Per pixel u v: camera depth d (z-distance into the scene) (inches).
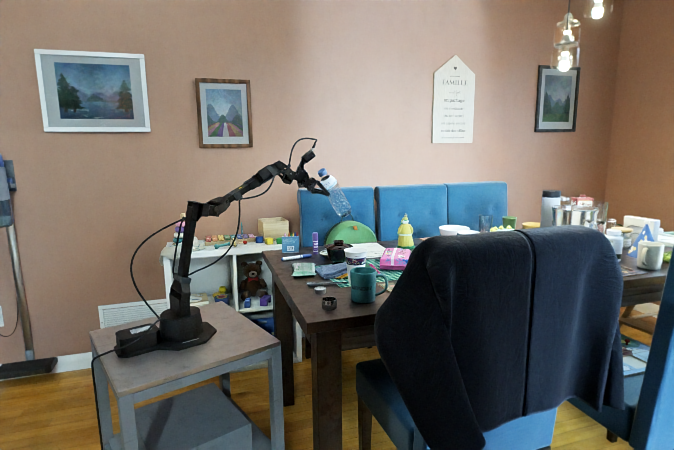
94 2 86.22
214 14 93.12
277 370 54.36
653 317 121.37
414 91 109.93
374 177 110.45
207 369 48.66
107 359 49.78
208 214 54.19
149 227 96.14
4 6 81.99
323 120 104.07
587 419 76.50
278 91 99.79
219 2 93.04
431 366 36.98
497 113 118.33
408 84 109.14
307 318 47.43
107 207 92.94
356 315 48.12
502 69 116.57
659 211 118.93
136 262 96.51
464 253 36.74
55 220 90.37
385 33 105.20
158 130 93.50
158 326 58.96
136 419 57.47
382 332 38.47
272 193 103.21
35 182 88.17
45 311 92.58
